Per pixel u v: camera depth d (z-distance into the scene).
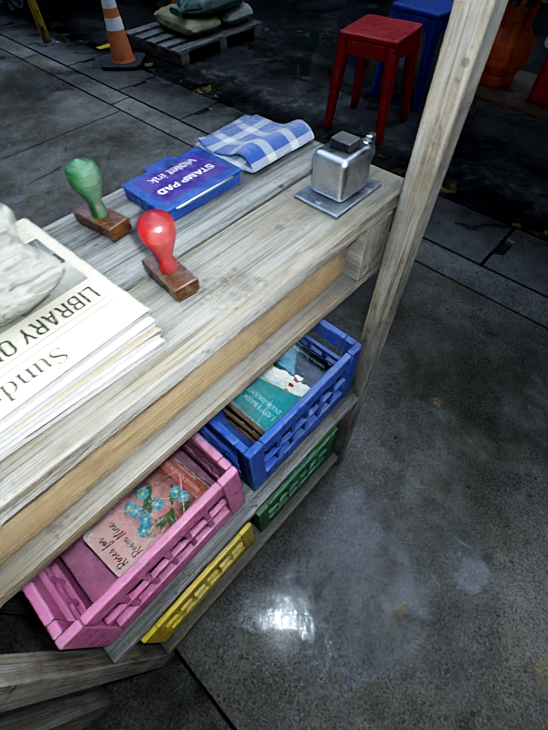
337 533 0.982
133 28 2.932
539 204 1.755
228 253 0.383
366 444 1.116
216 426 0.557
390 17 2.125
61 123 2.265
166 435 0.378
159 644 0.800
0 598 0.303
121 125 2.241
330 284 0.485
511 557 0.946
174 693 0.810
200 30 2.727
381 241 0.477
